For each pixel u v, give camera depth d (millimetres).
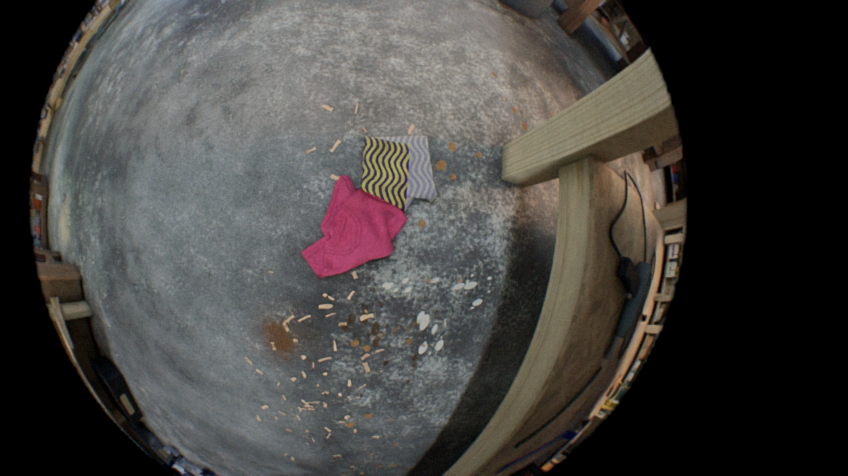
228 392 393
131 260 427
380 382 416
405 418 399
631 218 213
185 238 445
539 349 249
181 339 407
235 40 519
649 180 540
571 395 164
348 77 503
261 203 461
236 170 468
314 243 451
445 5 561
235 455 335
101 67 536
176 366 391
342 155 478
